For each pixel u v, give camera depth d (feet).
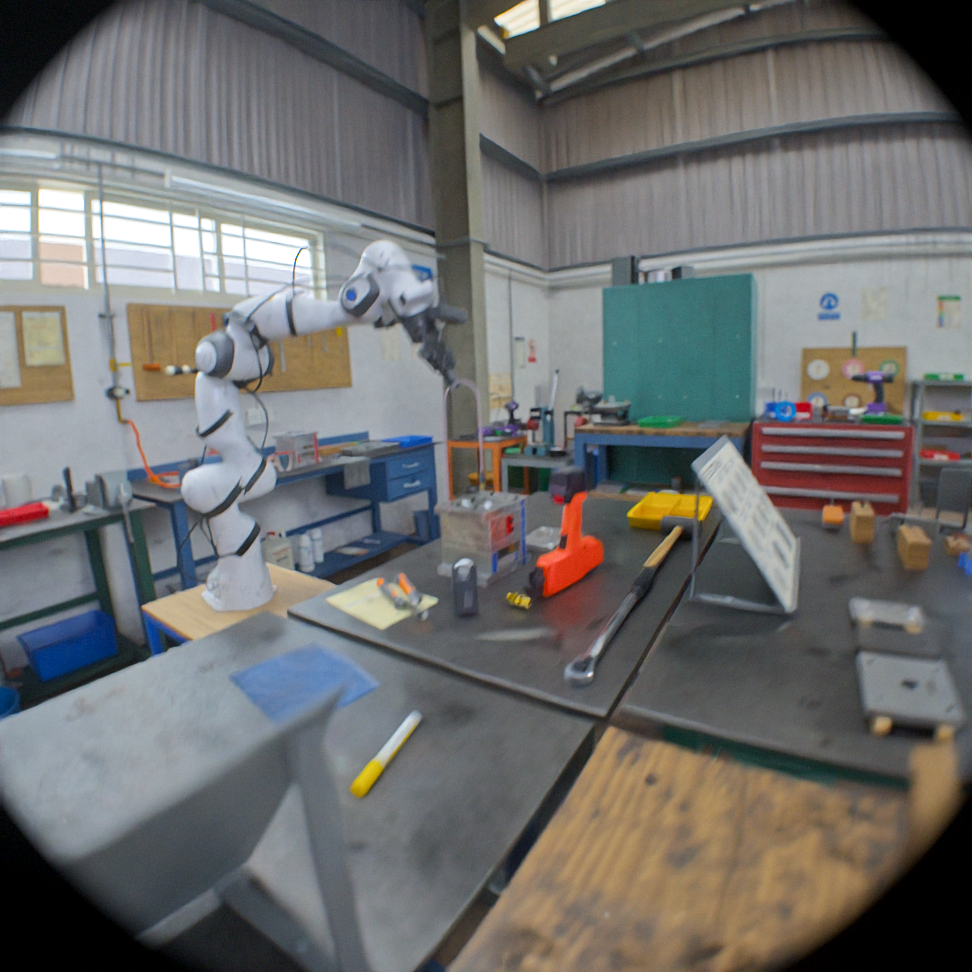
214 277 8.946
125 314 7.654
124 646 7.008
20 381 6.424
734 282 9.220
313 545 10.292
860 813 1.481
